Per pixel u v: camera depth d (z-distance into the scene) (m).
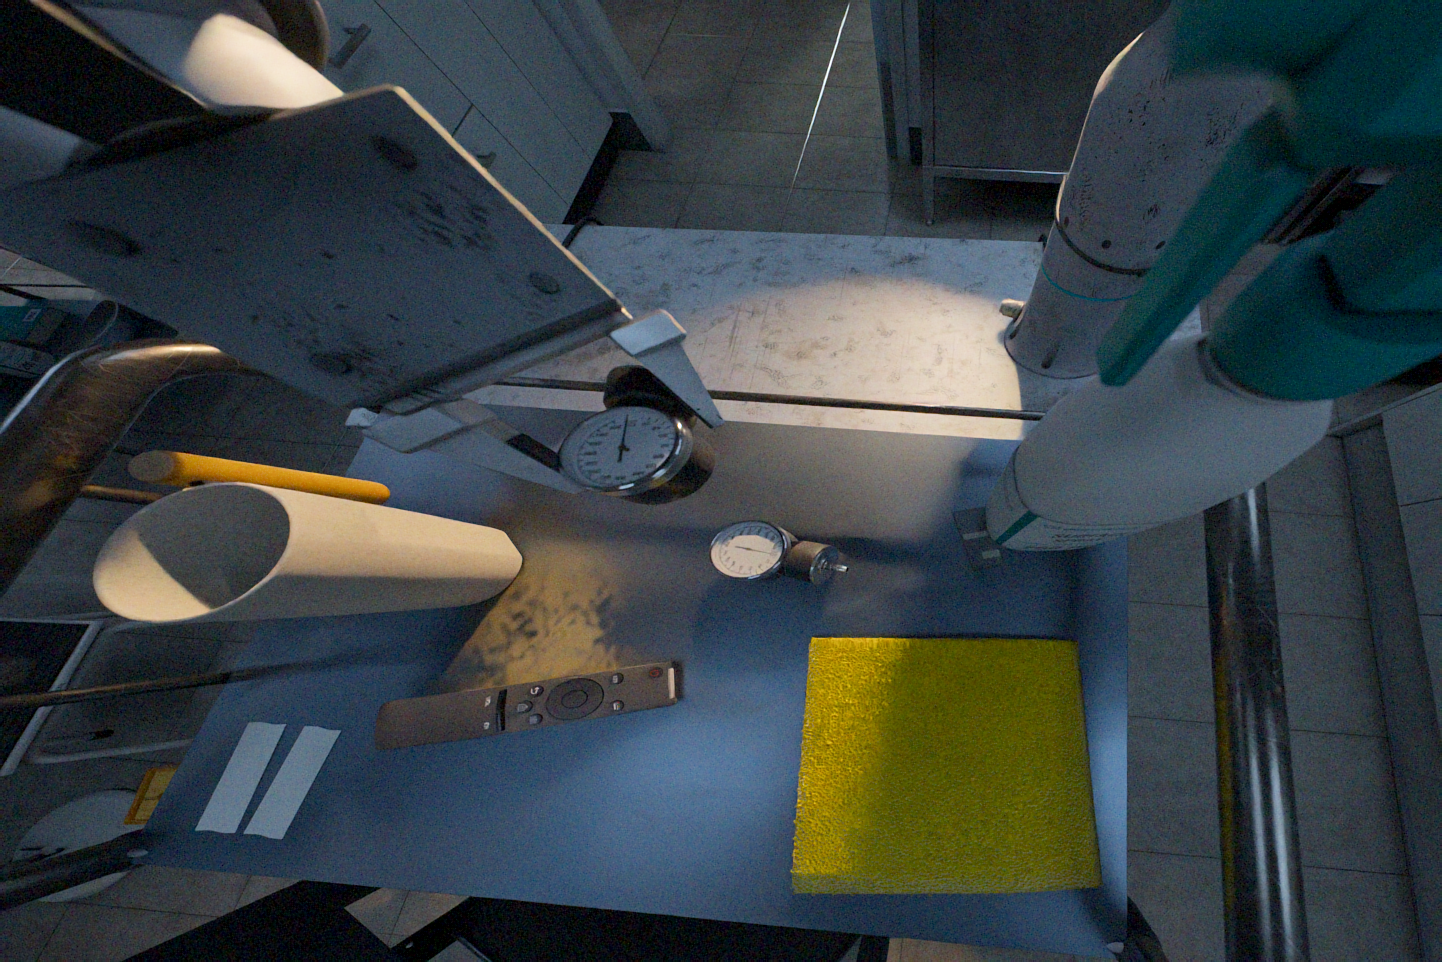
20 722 0.760
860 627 0.254
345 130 0.085
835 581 0.262
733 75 1.599
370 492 0.240
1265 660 0.154
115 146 0.074
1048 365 0.486
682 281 0.534
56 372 0.191
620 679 0.234
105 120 0.071
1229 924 0.143
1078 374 0.485
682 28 1.680
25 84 0.063
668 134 1.484
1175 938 0.849
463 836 0.224
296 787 0.231
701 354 0.503
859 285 0.531
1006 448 0.287
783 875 0.219
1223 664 0.163
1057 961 0.840
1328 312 0.062
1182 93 0.223
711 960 0.688
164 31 0.072
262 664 0.249
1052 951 0.210
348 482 0.231
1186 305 0.060
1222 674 0.162
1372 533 1.054
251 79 0.079
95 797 0.905
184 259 0.085
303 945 0.326
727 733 0.238
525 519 0.274
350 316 0.100
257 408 1.199
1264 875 0.137
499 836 0.224
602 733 0.238
